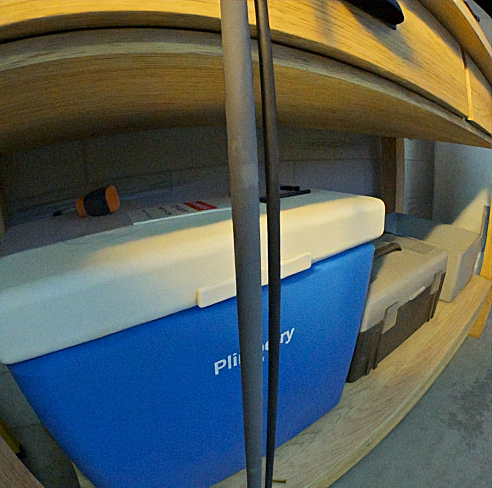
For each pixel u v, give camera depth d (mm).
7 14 65
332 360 401
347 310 381
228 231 250
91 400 206
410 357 568
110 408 218
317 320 345
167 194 471
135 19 104
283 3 131
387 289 496
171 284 220
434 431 596
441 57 253
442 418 628
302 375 366
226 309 260
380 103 278
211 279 240
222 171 822
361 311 409
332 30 154
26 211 572
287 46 173
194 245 229
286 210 313
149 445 254
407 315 574
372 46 178
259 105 347
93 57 108
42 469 529
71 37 96
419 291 564
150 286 211
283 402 362
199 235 242
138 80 170
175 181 758
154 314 219
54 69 108
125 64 130
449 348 571
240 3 51
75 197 631
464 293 786
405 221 1098
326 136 1000
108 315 197
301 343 340
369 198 372
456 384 733
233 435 325
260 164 882
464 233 886
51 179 588
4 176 520
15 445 514
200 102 299
